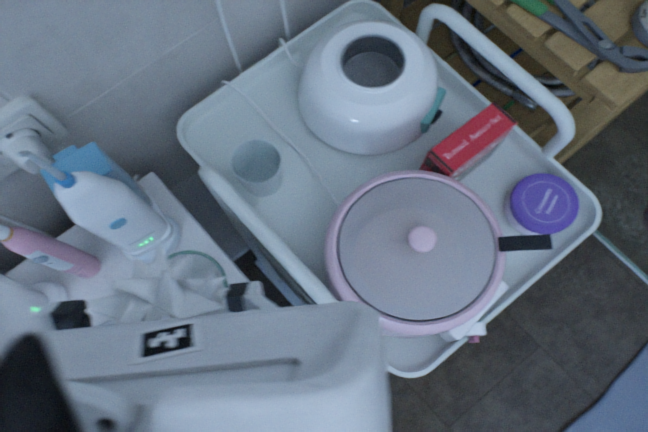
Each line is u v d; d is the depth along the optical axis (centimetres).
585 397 129.9
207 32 59.6
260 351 18.7
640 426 127.4
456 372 131.9
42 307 59.2
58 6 44.3
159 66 58.9
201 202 96.8
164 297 25.7
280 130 64.1
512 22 58.6
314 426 14.9
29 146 50.8
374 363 16.7
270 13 64.5
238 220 72.1
